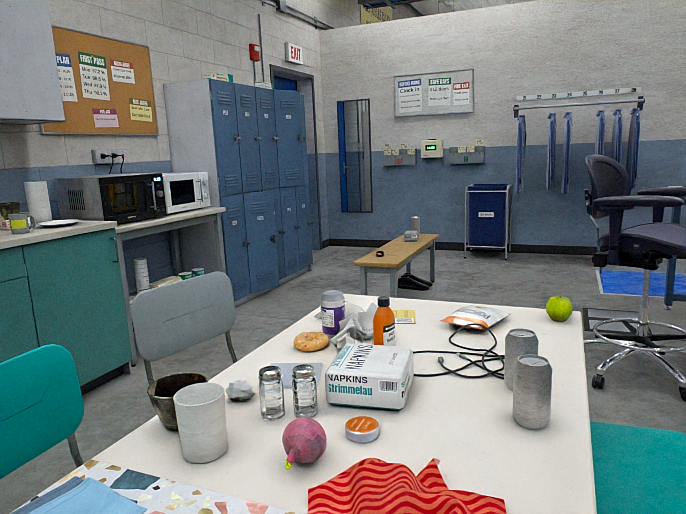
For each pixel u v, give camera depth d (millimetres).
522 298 4245
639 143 5337
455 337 1397
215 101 3876
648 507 1141
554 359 1230
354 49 6282
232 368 1253
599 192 2763
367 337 1368
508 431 930
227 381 1182
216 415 866
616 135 4970
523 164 5526
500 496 760
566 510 725
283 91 4697
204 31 4413
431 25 5886
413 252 4020
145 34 3806
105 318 2851
